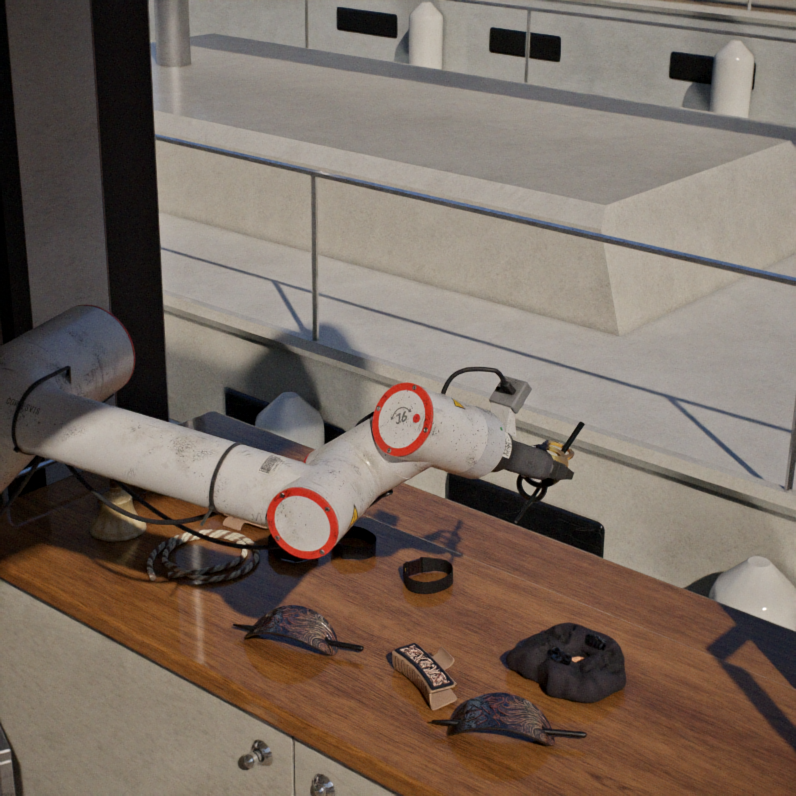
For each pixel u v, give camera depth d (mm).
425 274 5682
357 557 2102
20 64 2253
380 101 6880
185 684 1899
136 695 1981
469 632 1927
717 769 1664
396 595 2013
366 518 2223
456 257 5577
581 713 1762
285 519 1522
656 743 1708
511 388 1667
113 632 1947
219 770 1903
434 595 2014
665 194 5484
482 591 2026
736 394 4684
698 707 1776
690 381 4782
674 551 4265
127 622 1940
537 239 5335
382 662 1859
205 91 7053
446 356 4965
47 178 2345
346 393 4964
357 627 1936
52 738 2161
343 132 6258
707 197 5680
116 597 2000
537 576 2188
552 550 2263
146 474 1575
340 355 4892
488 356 4970
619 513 4355
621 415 4516
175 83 7231
